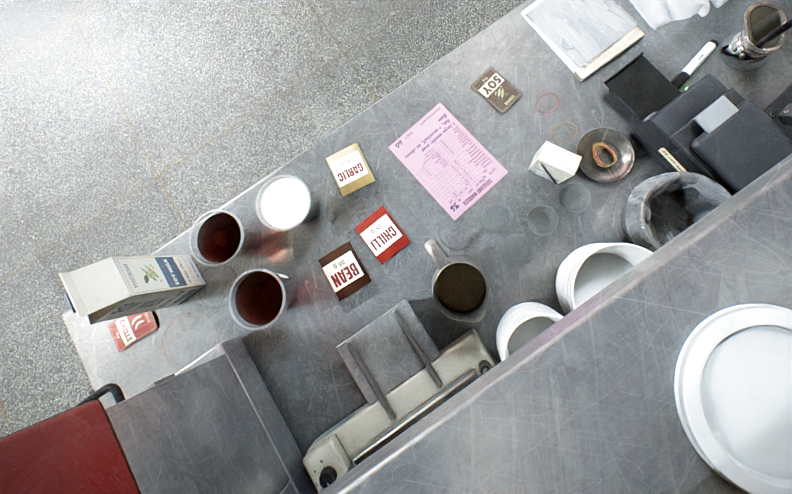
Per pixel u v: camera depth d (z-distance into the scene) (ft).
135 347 2.514
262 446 2.031
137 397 1.602
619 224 2.402
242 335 2.470
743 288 0.798
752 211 0.824
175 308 2.540
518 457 0.773
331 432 2.175
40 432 1.239
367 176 2.575
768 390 0.752
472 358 2.167
